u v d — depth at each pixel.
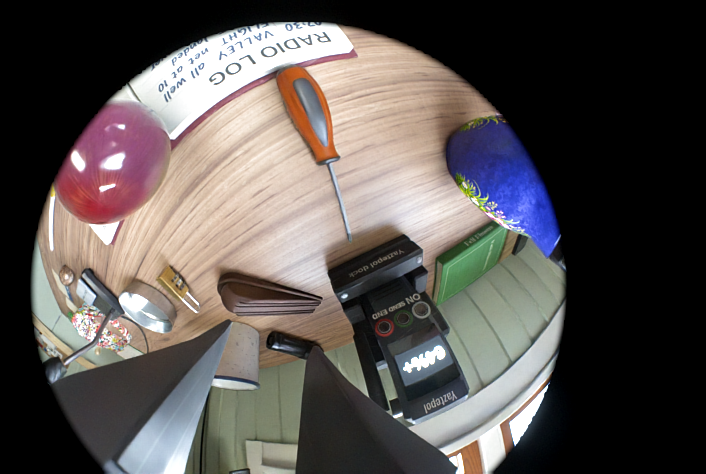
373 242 0.149
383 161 0.092
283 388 0.359
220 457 0.273
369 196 0.115
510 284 0.159
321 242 0.146
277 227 0.132
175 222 0.112
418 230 0.139
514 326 0.123
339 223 0.133
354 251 0.156
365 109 0.062
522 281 0.133
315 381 0.063
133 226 0.102
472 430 0.087
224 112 0.059
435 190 0.105
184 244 0.130
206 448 0.308
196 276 0.159
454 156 0.063
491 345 0.149
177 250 0.133
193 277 0.160
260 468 0.206
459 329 0.213
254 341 0.223
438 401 0.064
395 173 0.099
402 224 0.134
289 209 0.121
